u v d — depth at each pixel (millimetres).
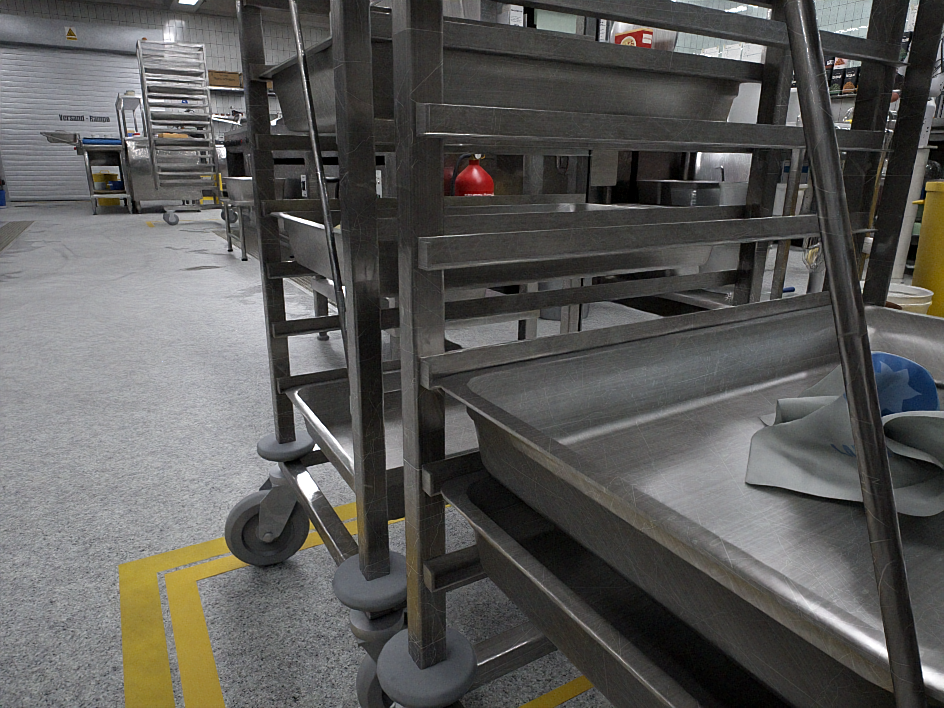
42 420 1496
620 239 492
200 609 865
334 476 1237
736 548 240
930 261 2152
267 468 1268
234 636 817
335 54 483
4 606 869
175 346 2109
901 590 173
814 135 174
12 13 9257
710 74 696
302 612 861
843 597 308
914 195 3286
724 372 572
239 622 842
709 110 739
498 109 407
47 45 9352
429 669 503
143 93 6083
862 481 177
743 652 256
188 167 6163
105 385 1735
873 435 173
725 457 456
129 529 1054
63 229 5782
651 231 508
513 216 614
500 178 2482
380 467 582
